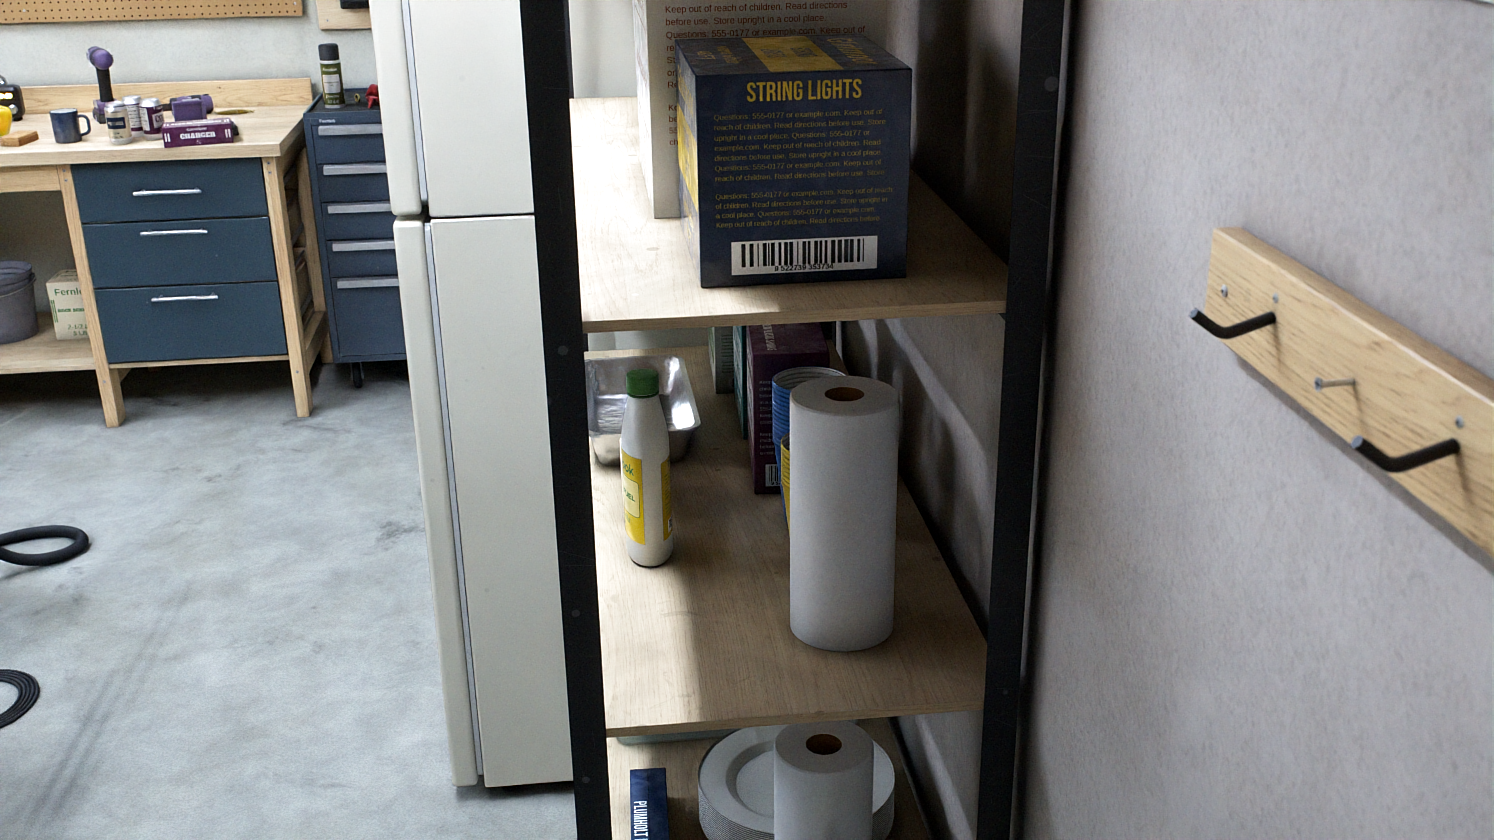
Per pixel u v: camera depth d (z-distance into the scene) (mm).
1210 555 1062
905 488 2006
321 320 5234
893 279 1429
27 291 4983
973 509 1733
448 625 2812
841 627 1604
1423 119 763
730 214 1387
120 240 4624
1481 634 737
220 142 4525
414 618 3664
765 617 1689
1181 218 1080
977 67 1609
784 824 1717
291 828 2906
